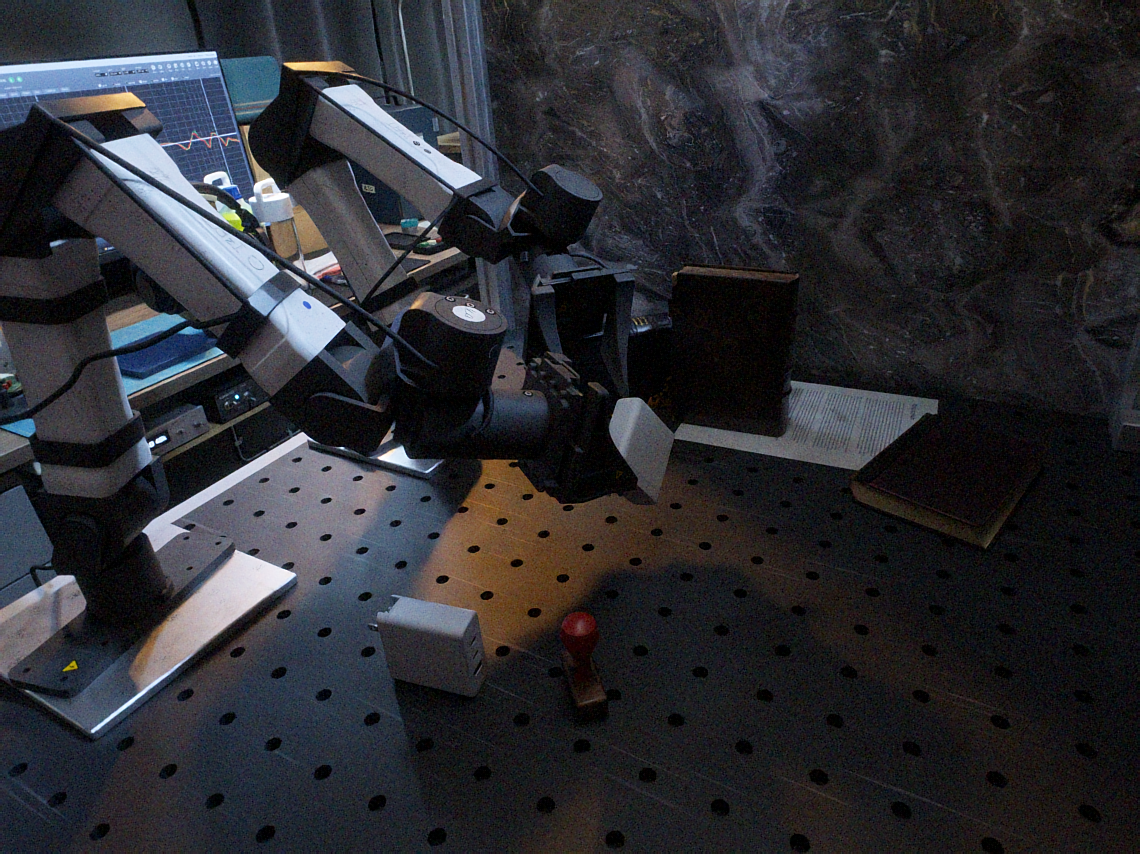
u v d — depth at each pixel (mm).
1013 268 870
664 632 627
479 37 1058
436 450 536
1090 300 846
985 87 805
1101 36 740
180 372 1241
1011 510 740
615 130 1034
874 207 914
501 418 552
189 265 486
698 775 507
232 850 480
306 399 522
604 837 473
